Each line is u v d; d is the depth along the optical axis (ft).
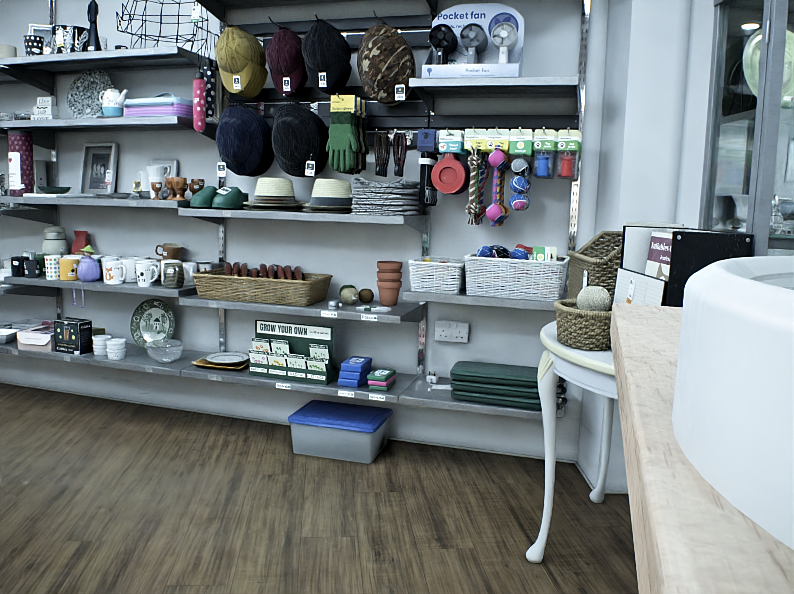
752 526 0.410
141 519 7.187
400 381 9.303
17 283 10.170
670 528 0.406
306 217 8.642
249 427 10.268
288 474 8.563
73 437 9.518
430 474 8.721
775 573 0.354
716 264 0.621
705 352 0.497
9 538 6.618
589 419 8.709
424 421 9.811
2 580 5.874
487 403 8.365
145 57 9.575
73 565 6.202
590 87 8.563
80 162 10.955
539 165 7.955
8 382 12.022
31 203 9.894
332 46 8.457
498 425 9.501
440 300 8.278
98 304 11.216
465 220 9.255
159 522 7.141
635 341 0.989
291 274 9.627
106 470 8.430
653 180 7.733
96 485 7.976
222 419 10.587
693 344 0.529
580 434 9.109
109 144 10.634
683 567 0.361
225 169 9.324
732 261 0.684
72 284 9.860
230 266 9.969
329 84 8.710
